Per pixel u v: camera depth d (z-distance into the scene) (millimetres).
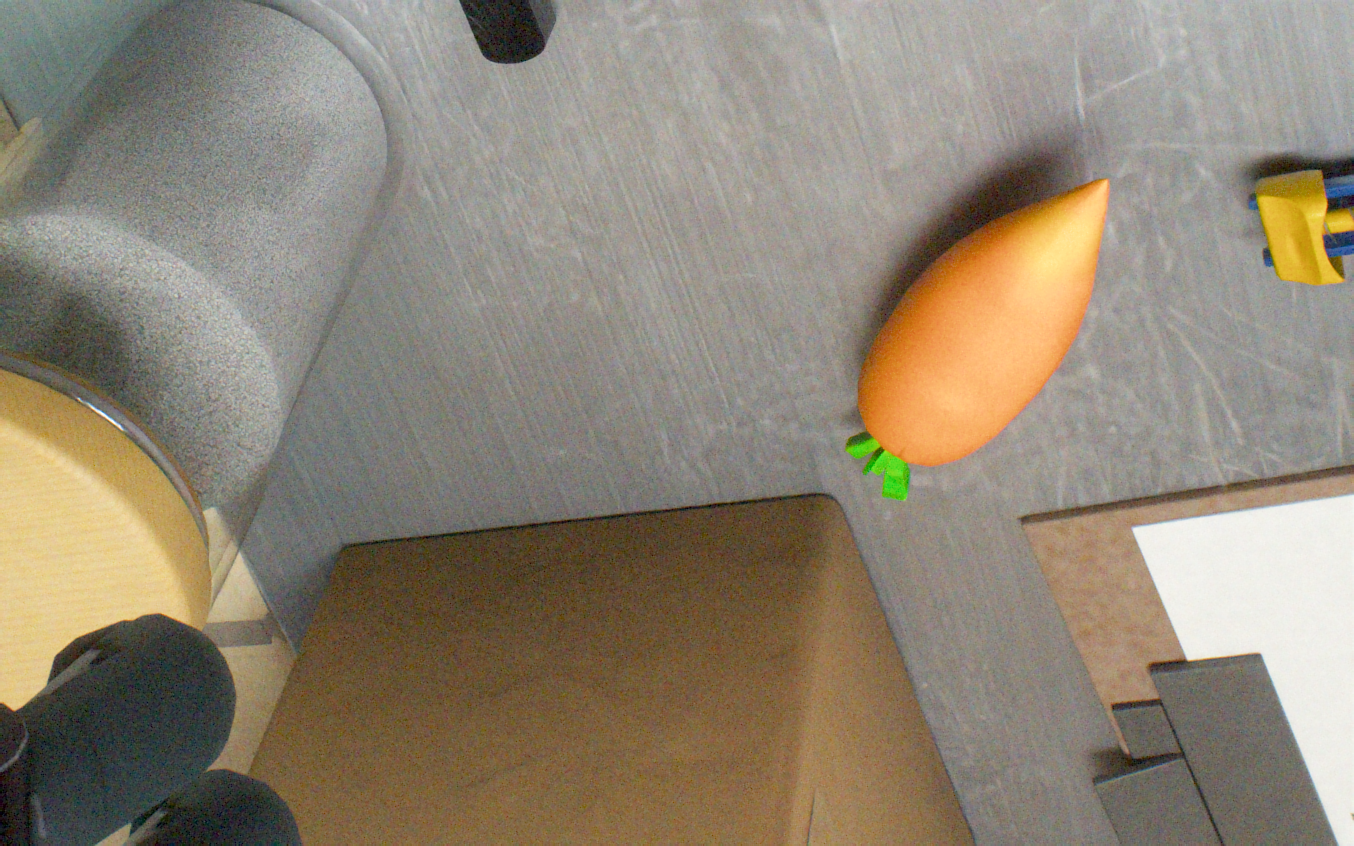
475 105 574
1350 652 589
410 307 618
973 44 525
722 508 624
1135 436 576
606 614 604
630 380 611
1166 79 516
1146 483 583
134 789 159
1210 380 560
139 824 183
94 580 437
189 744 163
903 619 633
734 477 621
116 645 167
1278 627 591
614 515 641
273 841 178
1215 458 573
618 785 546
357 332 629
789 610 578
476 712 589
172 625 169
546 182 581
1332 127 512
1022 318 507
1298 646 593
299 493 672
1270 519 572
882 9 526
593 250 590
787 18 535
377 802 574
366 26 569
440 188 592
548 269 597
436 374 630
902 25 527
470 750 577
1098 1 510
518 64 563
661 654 581
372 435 650
